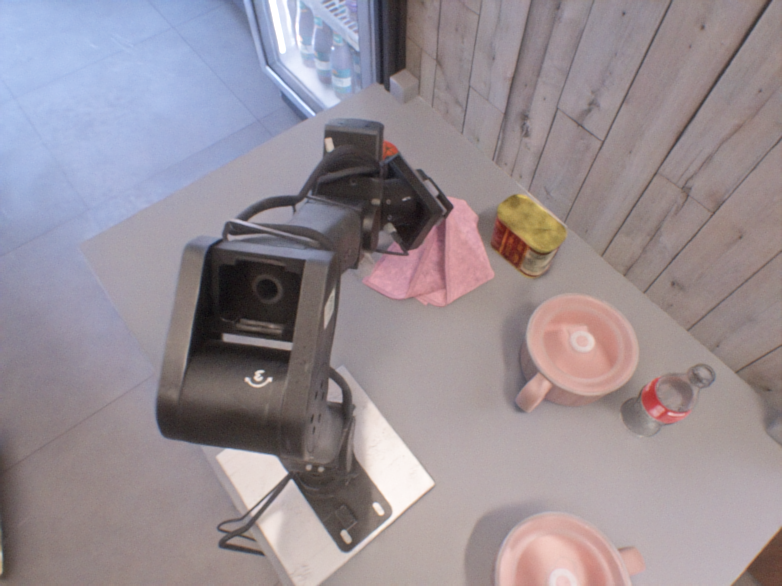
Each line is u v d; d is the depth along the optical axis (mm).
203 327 332
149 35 2211
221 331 333
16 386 1519
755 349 689
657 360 749
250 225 344
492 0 715
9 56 2150
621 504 662
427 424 708
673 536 646
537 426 707
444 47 851
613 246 794
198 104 2030
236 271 338
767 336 662
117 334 1592
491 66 788
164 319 779
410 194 642
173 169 1884
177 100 2039
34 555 1320
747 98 523
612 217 761
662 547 640
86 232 1760
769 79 498
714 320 717
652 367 745
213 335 349
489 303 791
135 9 2287
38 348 1572
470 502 663
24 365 1548
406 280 806
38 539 1337
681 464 684
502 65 768
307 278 304
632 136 656
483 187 891
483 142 909
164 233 849
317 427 334
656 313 783
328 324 325
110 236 846
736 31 498
